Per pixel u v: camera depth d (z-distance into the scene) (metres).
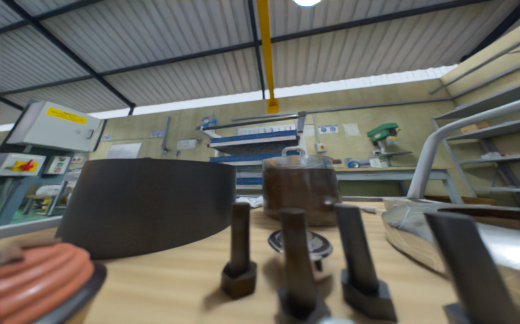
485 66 1.717
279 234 0.120
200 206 0.172
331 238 0.163
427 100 2.079
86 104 3.717
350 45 2.267
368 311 0.070
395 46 2.244
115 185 0.146
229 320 0.070
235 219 0.102
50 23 2.241
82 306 0.052
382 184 1.878
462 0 1.762
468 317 0.060
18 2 2.047
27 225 0.193
